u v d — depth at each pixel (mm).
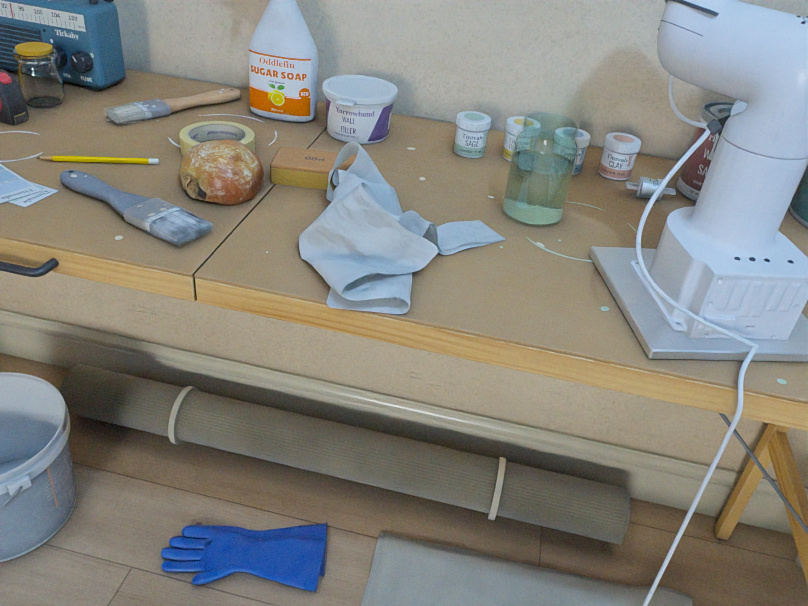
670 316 708
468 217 886
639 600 1300
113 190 826
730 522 1427
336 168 906
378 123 1038
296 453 1437
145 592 1244
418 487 1407
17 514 1218
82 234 769
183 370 1618
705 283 664
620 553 1405
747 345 689
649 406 1409
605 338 698
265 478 1479
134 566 1284
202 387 1635
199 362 1594
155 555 1306
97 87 1121
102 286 1558
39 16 1080
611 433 1467
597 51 1075
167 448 1522
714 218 683
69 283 1574
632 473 1490
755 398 658
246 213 842
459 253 810
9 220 779
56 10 1066
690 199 993
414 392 1525
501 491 1381
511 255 817
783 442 1260
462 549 1371
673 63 671
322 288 725
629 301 736
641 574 1369
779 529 1484
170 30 1206
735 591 1357
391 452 1419
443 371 1476
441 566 1332
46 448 1207
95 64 1098
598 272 803
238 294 726
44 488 1243
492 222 881
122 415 1489
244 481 1467
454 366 1463
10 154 914
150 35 1219
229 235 801
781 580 1387
